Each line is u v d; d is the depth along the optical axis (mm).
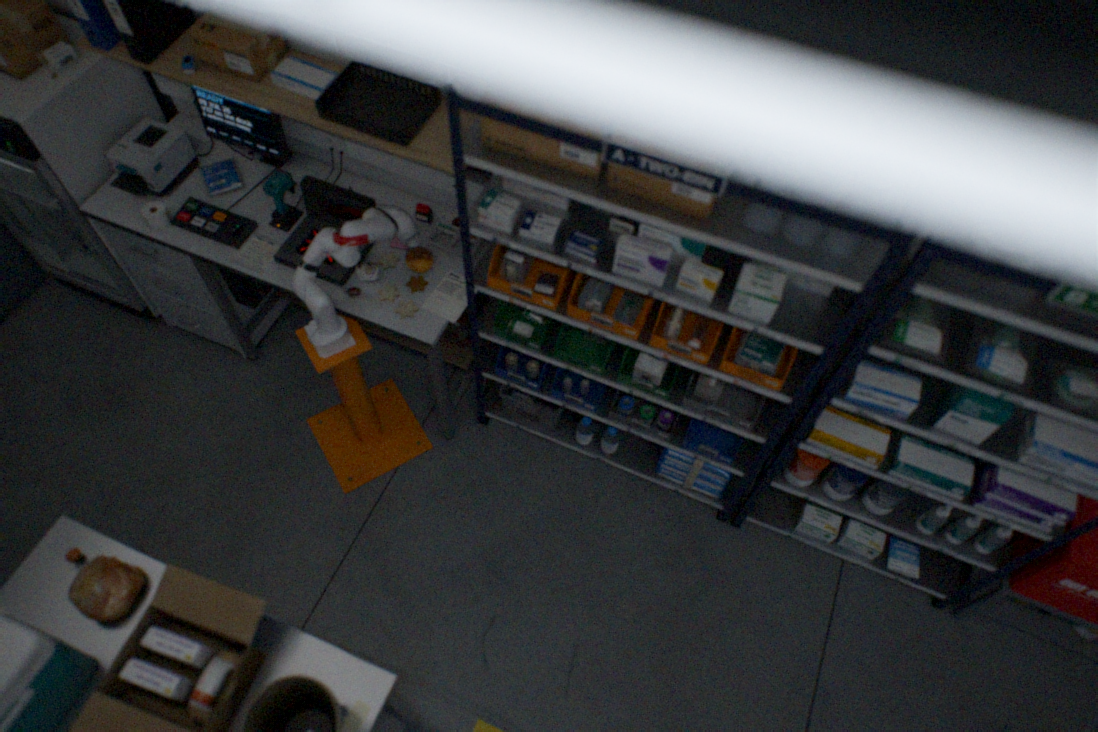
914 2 218
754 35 234
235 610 2072
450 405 3419
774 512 3244
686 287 2265
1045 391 2035
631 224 2426
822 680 3019
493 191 2390
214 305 3352
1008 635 3135
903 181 263
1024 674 3055
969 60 214
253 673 2125
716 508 3393
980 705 2987
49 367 3684
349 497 3369
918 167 252
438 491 3395
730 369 2463
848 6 218
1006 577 2859
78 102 2952
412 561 3223
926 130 240
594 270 2322
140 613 2233
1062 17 215
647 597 3171
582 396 3105
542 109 2007
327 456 3460
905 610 3177
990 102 221
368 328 3613
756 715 2942
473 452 3504
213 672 2041
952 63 217
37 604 2239
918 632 3130
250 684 2128
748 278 2178
